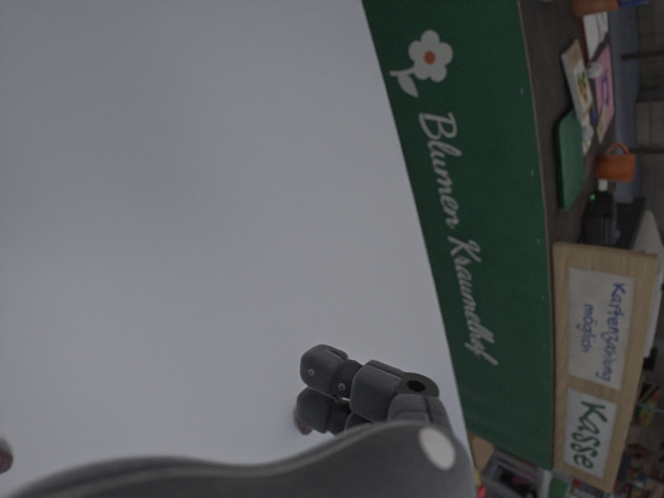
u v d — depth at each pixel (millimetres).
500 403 1142
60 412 276
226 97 342
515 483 3323
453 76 668
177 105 312
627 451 4447
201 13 312
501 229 784
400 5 657
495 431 1262
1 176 232
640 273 623
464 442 829
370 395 117
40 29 232
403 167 534
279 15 365
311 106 410
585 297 738
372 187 495
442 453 62
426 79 712
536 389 982
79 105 261
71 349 279
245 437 409
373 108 477
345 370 126
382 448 59
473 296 967
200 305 354
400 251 555
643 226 1047
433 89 714
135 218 303
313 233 438
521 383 1016
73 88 256
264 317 406
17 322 250
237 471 50
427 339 643
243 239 376
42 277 259
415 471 57
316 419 133
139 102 291
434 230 936
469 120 697
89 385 291
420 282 603
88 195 275
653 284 614
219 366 376
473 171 755
